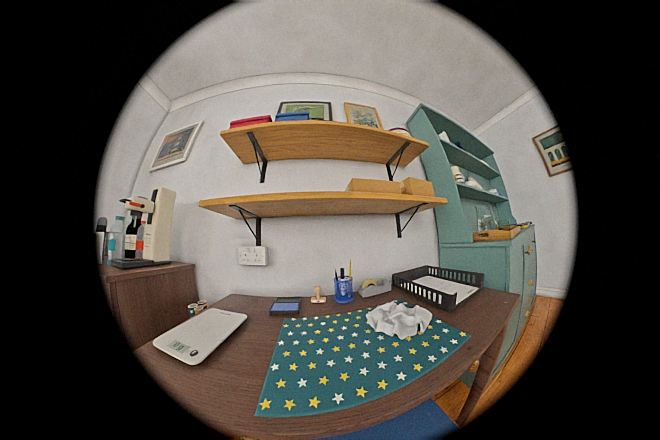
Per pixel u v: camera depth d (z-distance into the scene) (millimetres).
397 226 671
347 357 180
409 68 629
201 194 519
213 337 161
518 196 741
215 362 112
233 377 98
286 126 410
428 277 550
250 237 543
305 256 574
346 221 632
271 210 457
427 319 238
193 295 387
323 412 71
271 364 149
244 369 121
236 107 646
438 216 697
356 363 162
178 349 90
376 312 312
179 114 542
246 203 346
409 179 473
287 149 552
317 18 297
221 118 611
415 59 533
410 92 882
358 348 204
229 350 154
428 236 706
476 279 314
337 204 446
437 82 682
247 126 373
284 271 546
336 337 249
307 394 98
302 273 559
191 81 424
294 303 423
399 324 241
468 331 152
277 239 565
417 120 724
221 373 96
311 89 783
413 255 666
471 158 724
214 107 615
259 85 713
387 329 244
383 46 483
